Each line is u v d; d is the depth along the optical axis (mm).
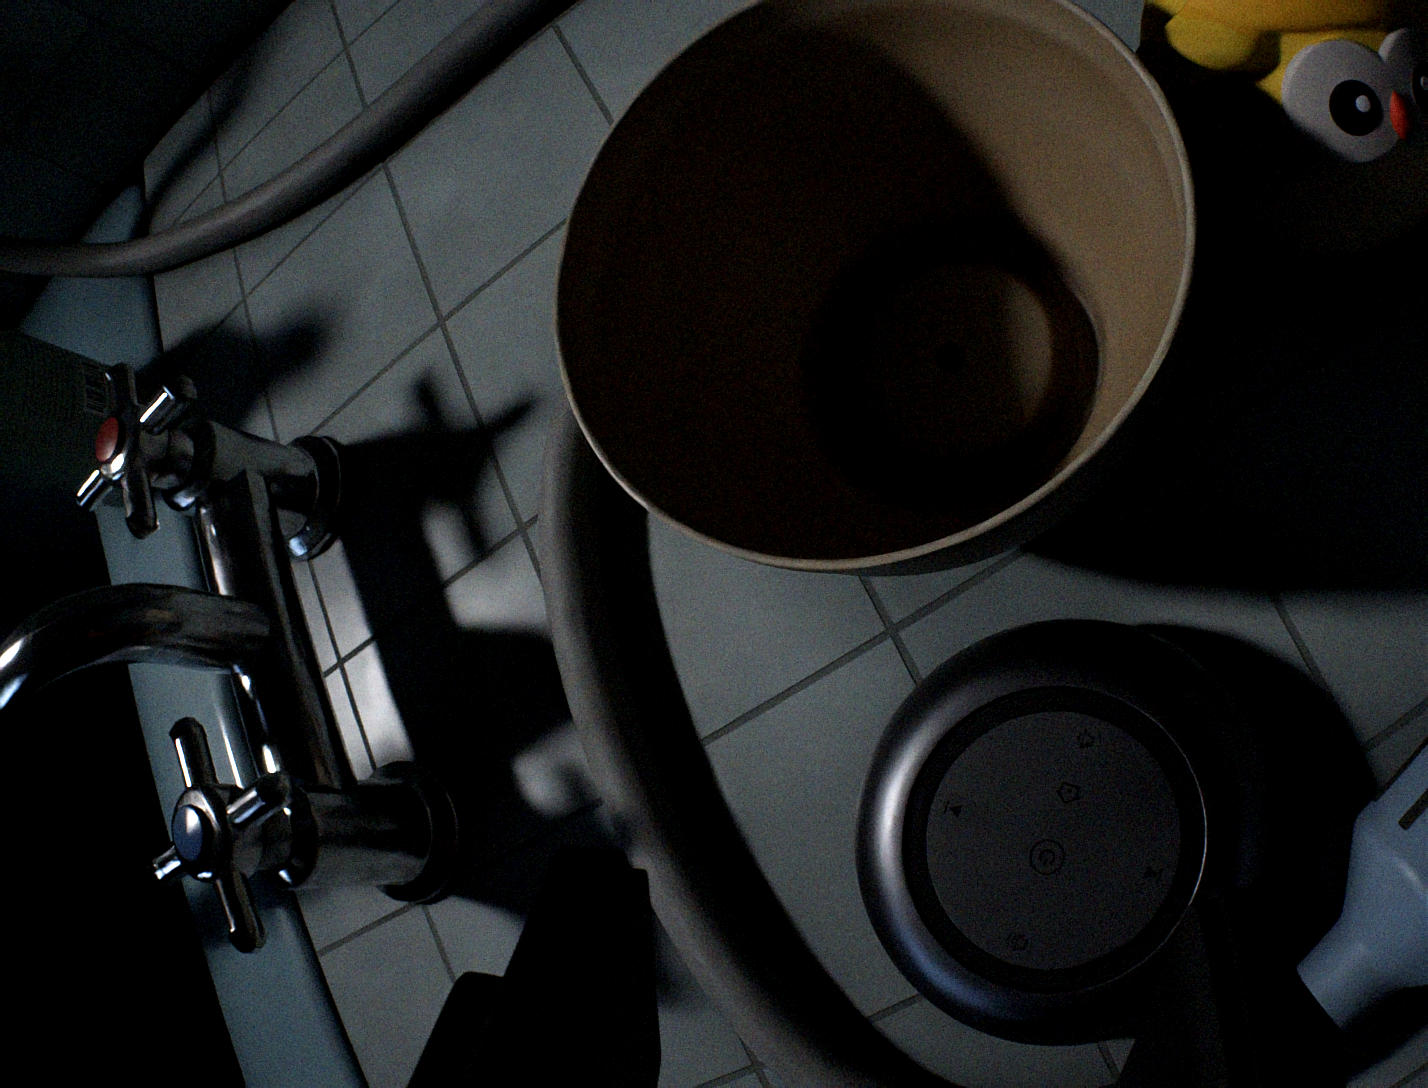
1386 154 223
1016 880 269
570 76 441
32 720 964
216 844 306
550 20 455
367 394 457
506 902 381
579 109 434
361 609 436
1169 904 257
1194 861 250
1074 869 263
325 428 466
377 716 423
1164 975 85
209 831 308
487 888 385
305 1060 413
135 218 594
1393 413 277
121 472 365
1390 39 205
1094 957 256
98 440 370
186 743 325
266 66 558
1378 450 278
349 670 434
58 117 542
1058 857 266
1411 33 204
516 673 396
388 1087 391
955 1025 304
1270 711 281
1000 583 324
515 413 418
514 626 400
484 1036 69
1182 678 264
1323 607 279
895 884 283
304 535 447
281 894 433
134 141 597
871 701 335
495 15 444
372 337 463
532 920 80
